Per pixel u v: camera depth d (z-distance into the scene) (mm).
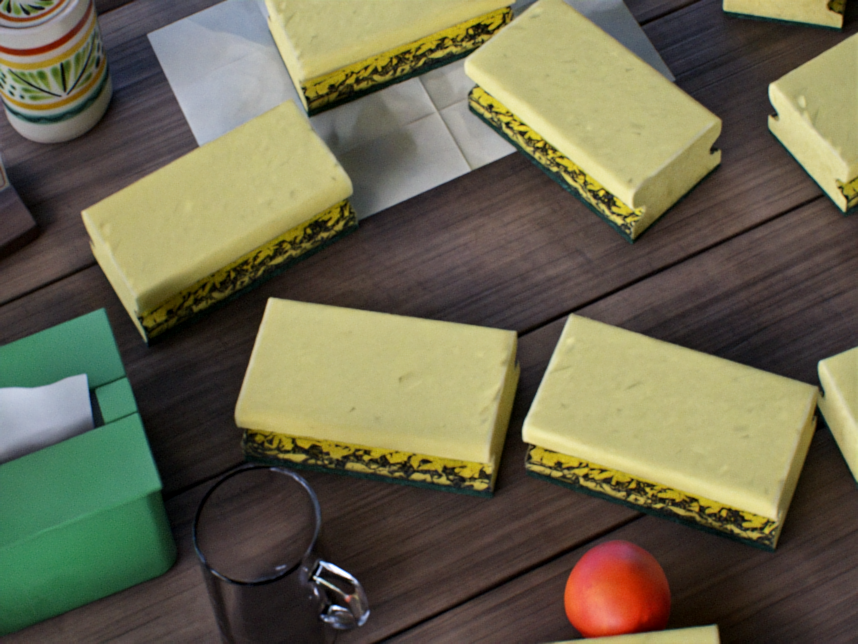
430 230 1425
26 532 1224
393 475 1313
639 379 1293
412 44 1493
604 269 1395
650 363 1299
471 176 1447
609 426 1277
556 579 1272
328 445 1318
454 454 1284
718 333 1359
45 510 1231
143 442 1252
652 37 1503
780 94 1408
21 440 1265
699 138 1395
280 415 1302
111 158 1485
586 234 1412
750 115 1456
